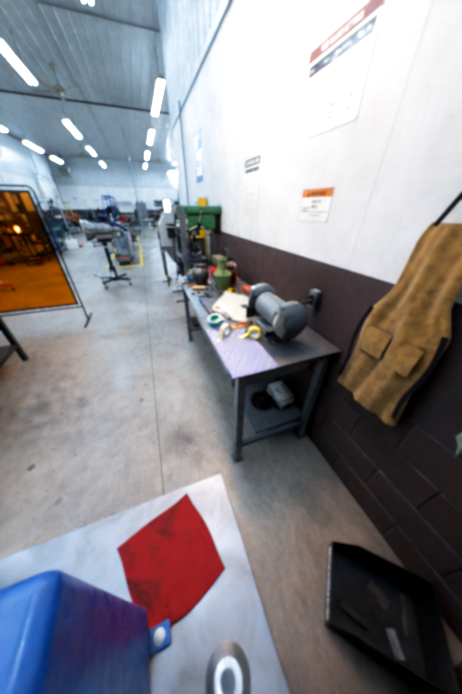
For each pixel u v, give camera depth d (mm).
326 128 1048
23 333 3117
